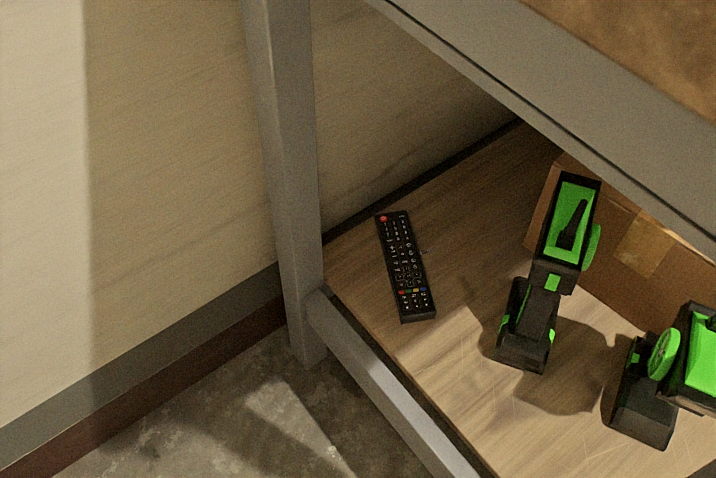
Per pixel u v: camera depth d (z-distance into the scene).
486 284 0.848
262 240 0.874
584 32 0.201
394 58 0.796
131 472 0.929
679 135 0.260
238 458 0.943
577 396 0.754
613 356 0.786
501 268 0.864
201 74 0.618
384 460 0.944
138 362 0.874
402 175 1.006
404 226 0.881
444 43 0.408
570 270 0.659
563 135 0.361
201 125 0.661
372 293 0.837
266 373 1.027
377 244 0.886
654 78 0.189
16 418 0.783
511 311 0.781
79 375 0.809
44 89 0.524
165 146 0.649
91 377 0.827
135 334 0.828
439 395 0.752
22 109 0.523
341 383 1.018
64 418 0.849
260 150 0.747
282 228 0.744
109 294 0.743
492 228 0.906
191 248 0.785
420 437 0.741
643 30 0.184
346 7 0.684
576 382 0.764
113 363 0.838
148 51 0.563
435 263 0.868
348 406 0.995
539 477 0.696
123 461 0.938
